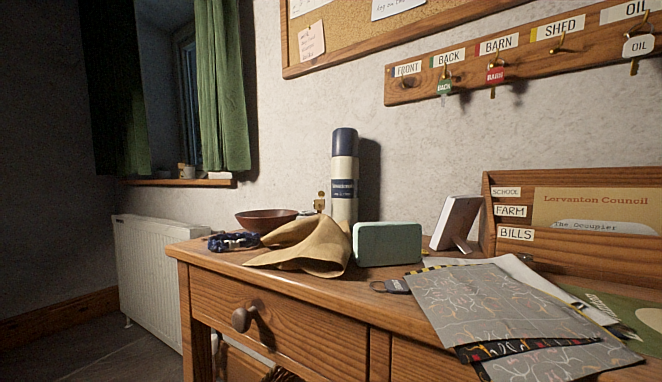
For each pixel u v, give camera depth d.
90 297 1.461
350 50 0.564
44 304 1.310
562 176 0.379
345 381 0.262
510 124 0.434
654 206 0.266
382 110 0.556
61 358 1.150
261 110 0.769
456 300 0.209
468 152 0.472
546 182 0.389
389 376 0.236
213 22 0.732
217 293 0.383
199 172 1.522
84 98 1.406
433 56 0.475
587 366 0.149
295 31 0.653
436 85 0.477
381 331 0.235
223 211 0.933
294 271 0.303
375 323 0.220
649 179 0.334
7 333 1.196
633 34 0.341
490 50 0.427
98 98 1.272
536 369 0.151
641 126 0.355
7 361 1.134
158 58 1.523
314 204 0.539
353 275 0.290
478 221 0.474
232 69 0.728
